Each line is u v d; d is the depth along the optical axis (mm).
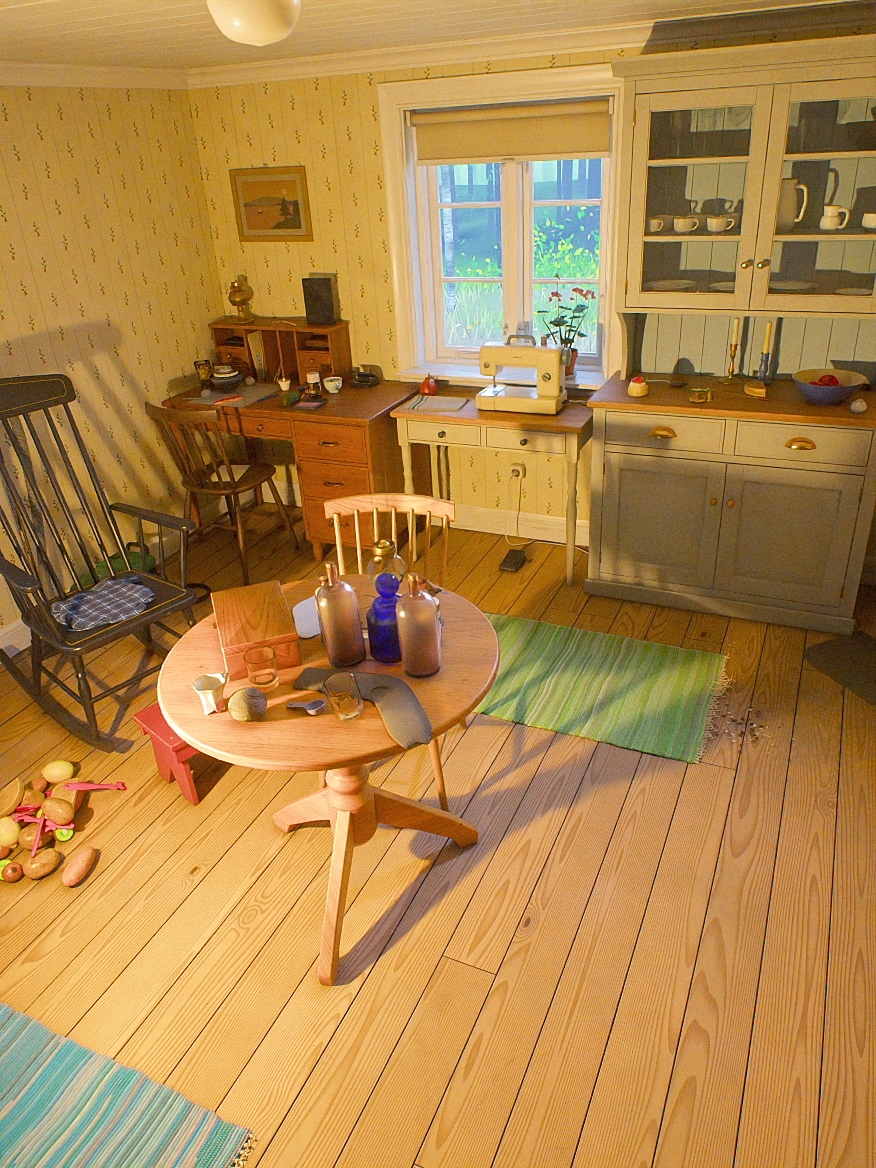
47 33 2411
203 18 2309
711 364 3466
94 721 2823
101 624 2809
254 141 3890
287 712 1801
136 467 3976
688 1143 1694
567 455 3471
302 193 3889
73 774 2802
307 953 2137
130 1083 1857
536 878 2310
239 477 3927
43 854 2406
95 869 2426
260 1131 1758
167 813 2615
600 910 2204
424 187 3759
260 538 3986
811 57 2648
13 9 1983
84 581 3602
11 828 2498
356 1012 1986
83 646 2694
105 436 3776
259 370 4273
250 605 2039
